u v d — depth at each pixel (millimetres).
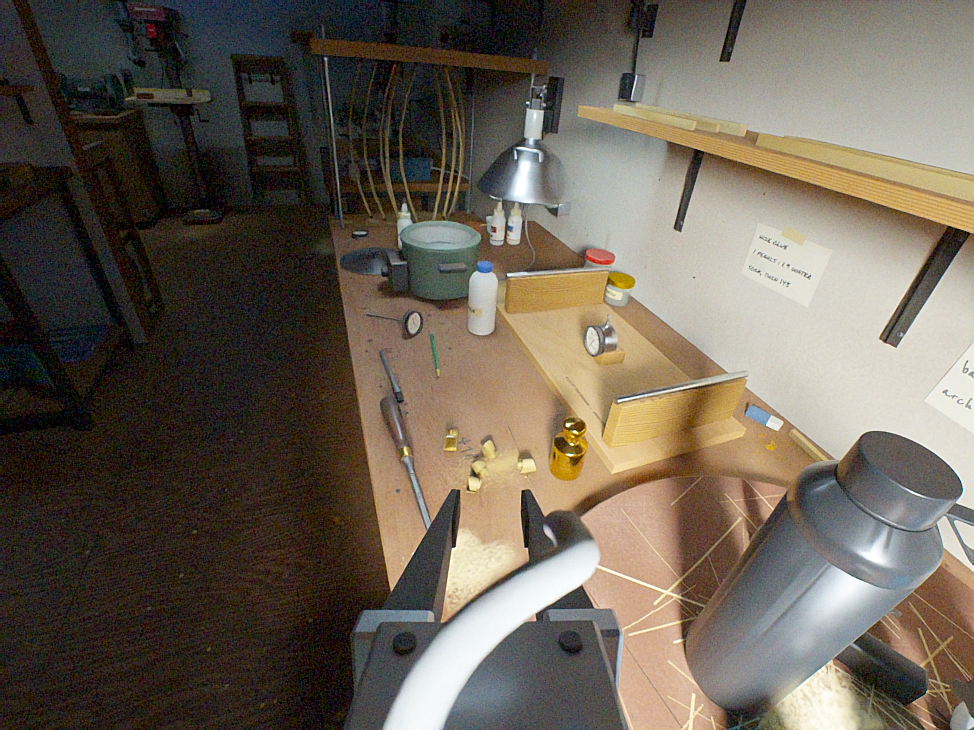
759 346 823
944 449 568
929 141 538
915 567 242
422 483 591
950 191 375
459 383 779
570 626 119
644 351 891
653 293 1088
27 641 1111
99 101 3114
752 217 798
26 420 1627
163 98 3268
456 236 1077
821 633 286
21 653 1087
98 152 1999
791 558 286
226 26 3518
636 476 635
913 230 569
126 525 1418
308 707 1069
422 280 987
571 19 1239
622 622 439
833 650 296
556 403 757
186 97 3256
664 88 951
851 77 609
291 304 2738
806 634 292
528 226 1557
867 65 588
